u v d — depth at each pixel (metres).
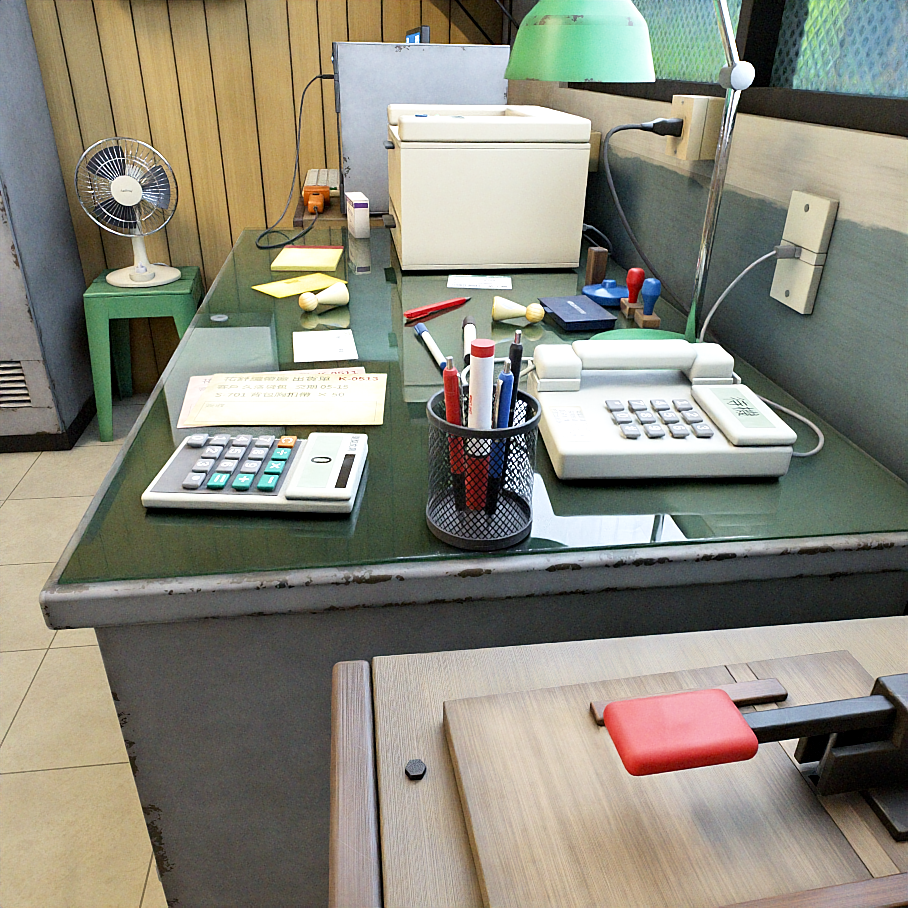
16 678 1.423
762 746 0.351
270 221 2.410
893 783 0.326
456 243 1.225
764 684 0.380
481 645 0.593
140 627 0.543
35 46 2.111
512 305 1.005
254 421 0.726
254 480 0.600
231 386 0.802
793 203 0.800
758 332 0.903
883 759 0.317
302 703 0.598
